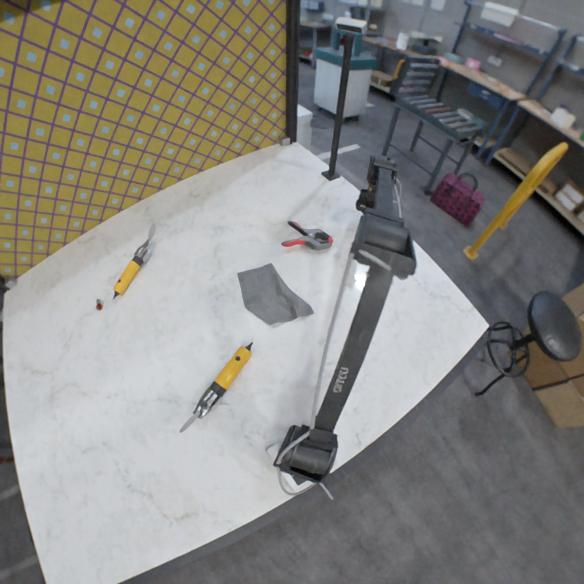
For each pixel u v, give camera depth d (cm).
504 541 90.2
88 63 48.5
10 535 84.7
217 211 93.5
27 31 34.2
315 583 88.6
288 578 90.2
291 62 79.8
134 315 73.6
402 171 235.6
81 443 54.3
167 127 80.4
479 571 84.1
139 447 55.6
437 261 182.6
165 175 96.4
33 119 49.6
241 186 100.2
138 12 45.3
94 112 60.3
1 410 121.0
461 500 105.4
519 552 85.7
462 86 264.5
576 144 154.6
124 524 45.3
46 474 48.6
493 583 79.7
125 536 43.8
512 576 79.8
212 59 68.2
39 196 67.0
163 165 92.2
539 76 177.9
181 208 94.9
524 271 180.7
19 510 92.7
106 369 65.1
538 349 121.8
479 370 142.4
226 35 63.2
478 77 207.8
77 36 41.7
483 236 165.7
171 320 73.0
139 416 59.6
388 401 62.5
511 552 86.5
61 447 52.9
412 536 98.5
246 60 74.4
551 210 227.3
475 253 186.8
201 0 50.5
